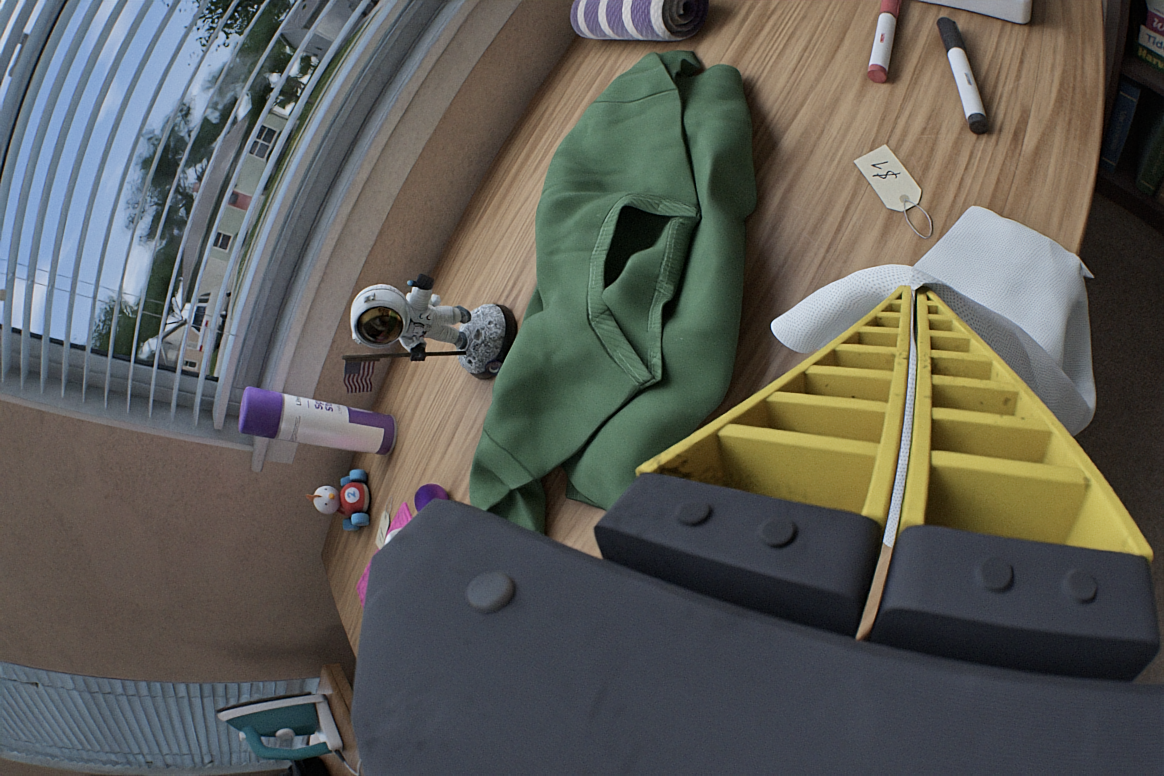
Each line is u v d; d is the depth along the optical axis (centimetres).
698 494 5.9
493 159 62.9
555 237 40.2
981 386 6.0
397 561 5.9
